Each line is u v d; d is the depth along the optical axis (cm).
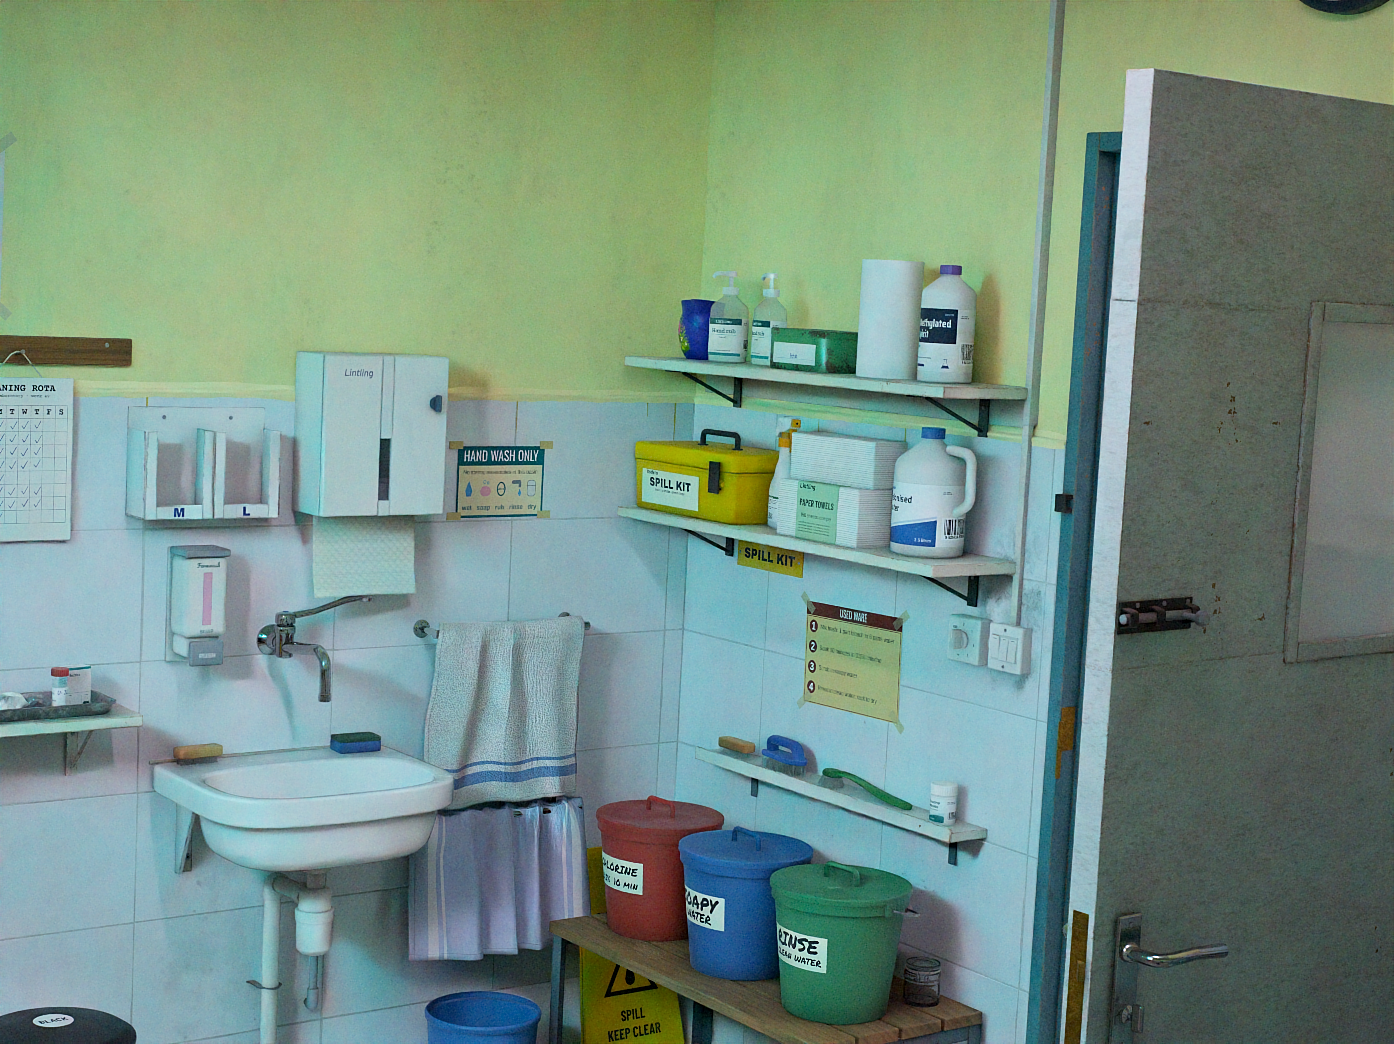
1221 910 279.8
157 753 434.0
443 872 464.8
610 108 479.1
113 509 423.3
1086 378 405.2
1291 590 280.9
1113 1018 267.8
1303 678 285.1
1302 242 275.0
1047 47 408.4
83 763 425.5
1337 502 288.5
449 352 462.9
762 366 456.6
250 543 440.5
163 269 424.8
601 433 485.8
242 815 406.9
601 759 495.5
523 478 475.2
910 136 442.2
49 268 412.0
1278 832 285.4
